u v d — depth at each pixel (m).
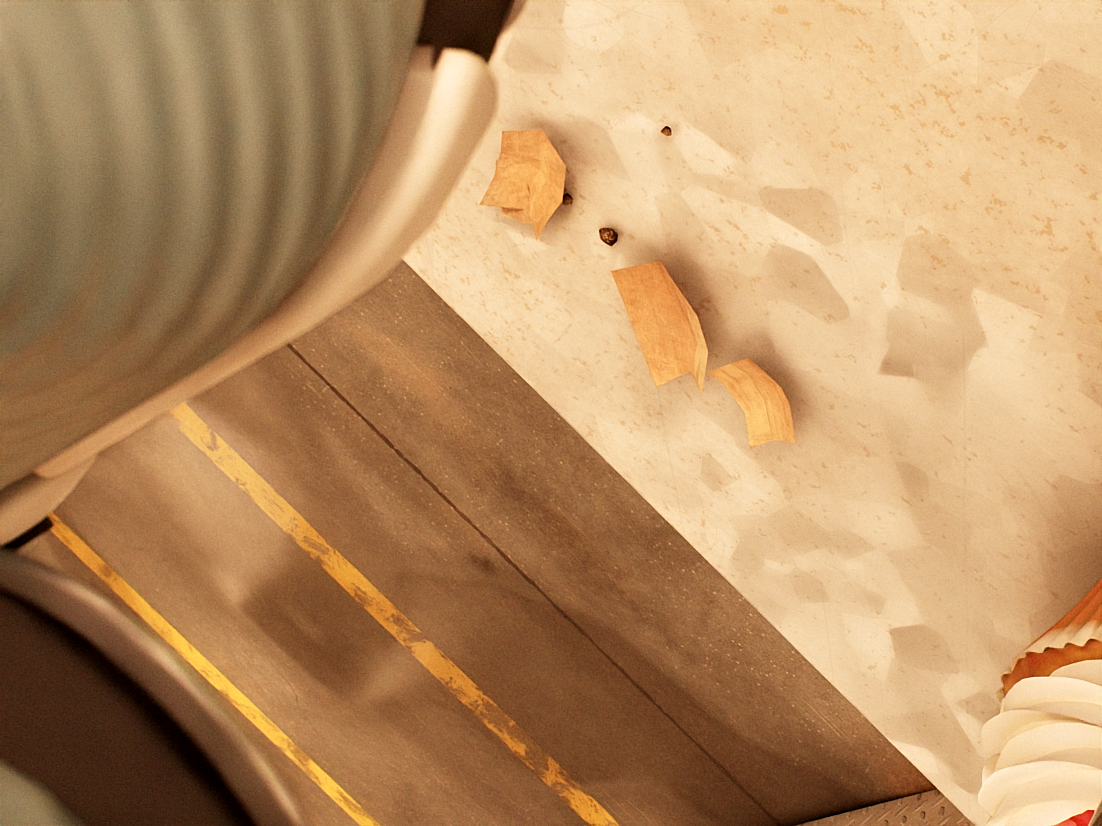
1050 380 0.302
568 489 2.016
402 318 1.985
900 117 0.284
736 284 0.333
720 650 2.051
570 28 0.314
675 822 2.411
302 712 2.956
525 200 0.349
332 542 2.465
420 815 2.948
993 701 0.372
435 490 2.198
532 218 0.349
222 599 2.837
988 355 0.307
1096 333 0.289
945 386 0.318
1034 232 0.283
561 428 1.943
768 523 0.377
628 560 2.040
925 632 0.370
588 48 0.315
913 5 0.268
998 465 0.323
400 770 2.870
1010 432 0.316
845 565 0.371
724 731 2.169
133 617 3.134
